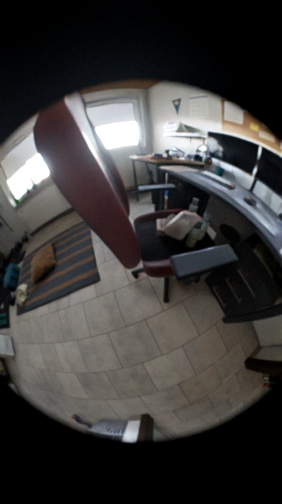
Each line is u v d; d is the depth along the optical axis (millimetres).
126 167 1605
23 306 823
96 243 1263
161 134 944
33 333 658
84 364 565
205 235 574
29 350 510
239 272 427
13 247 1487
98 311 839
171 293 881
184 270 273
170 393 393
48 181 1118
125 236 245
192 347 617
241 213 304
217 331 647
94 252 1179
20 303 776
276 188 206
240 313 484
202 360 535
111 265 1077
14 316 725
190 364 536
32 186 946
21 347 488
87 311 840
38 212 1356
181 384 436
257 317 328
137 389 444
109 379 500
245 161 312
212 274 714
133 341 695
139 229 633
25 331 645
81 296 919
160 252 533
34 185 964
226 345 555
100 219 179
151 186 584
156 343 676
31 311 809
